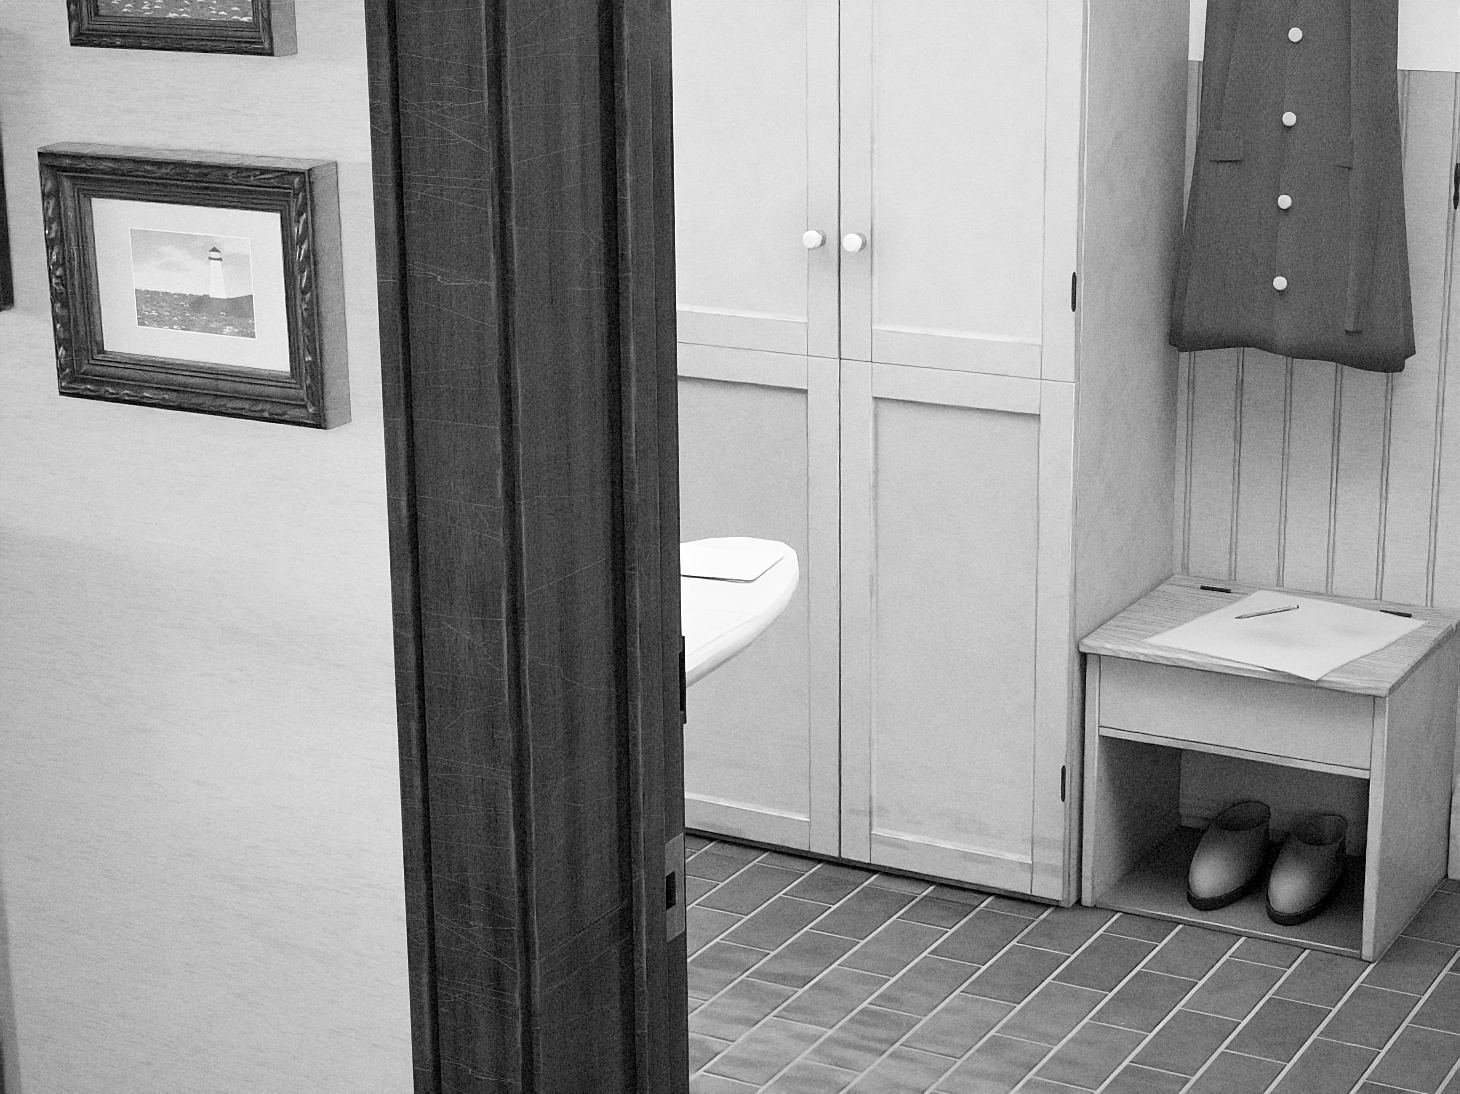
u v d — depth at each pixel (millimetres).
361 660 1994
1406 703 4269
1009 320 4295
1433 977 4237
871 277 4384
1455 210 4359
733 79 4429
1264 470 4615
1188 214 4452
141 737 2117
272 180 1884
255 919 2104
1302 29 4231
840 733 4619
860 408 4448
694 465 4637
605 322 1954
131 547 2076
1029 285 4265
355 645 1993
